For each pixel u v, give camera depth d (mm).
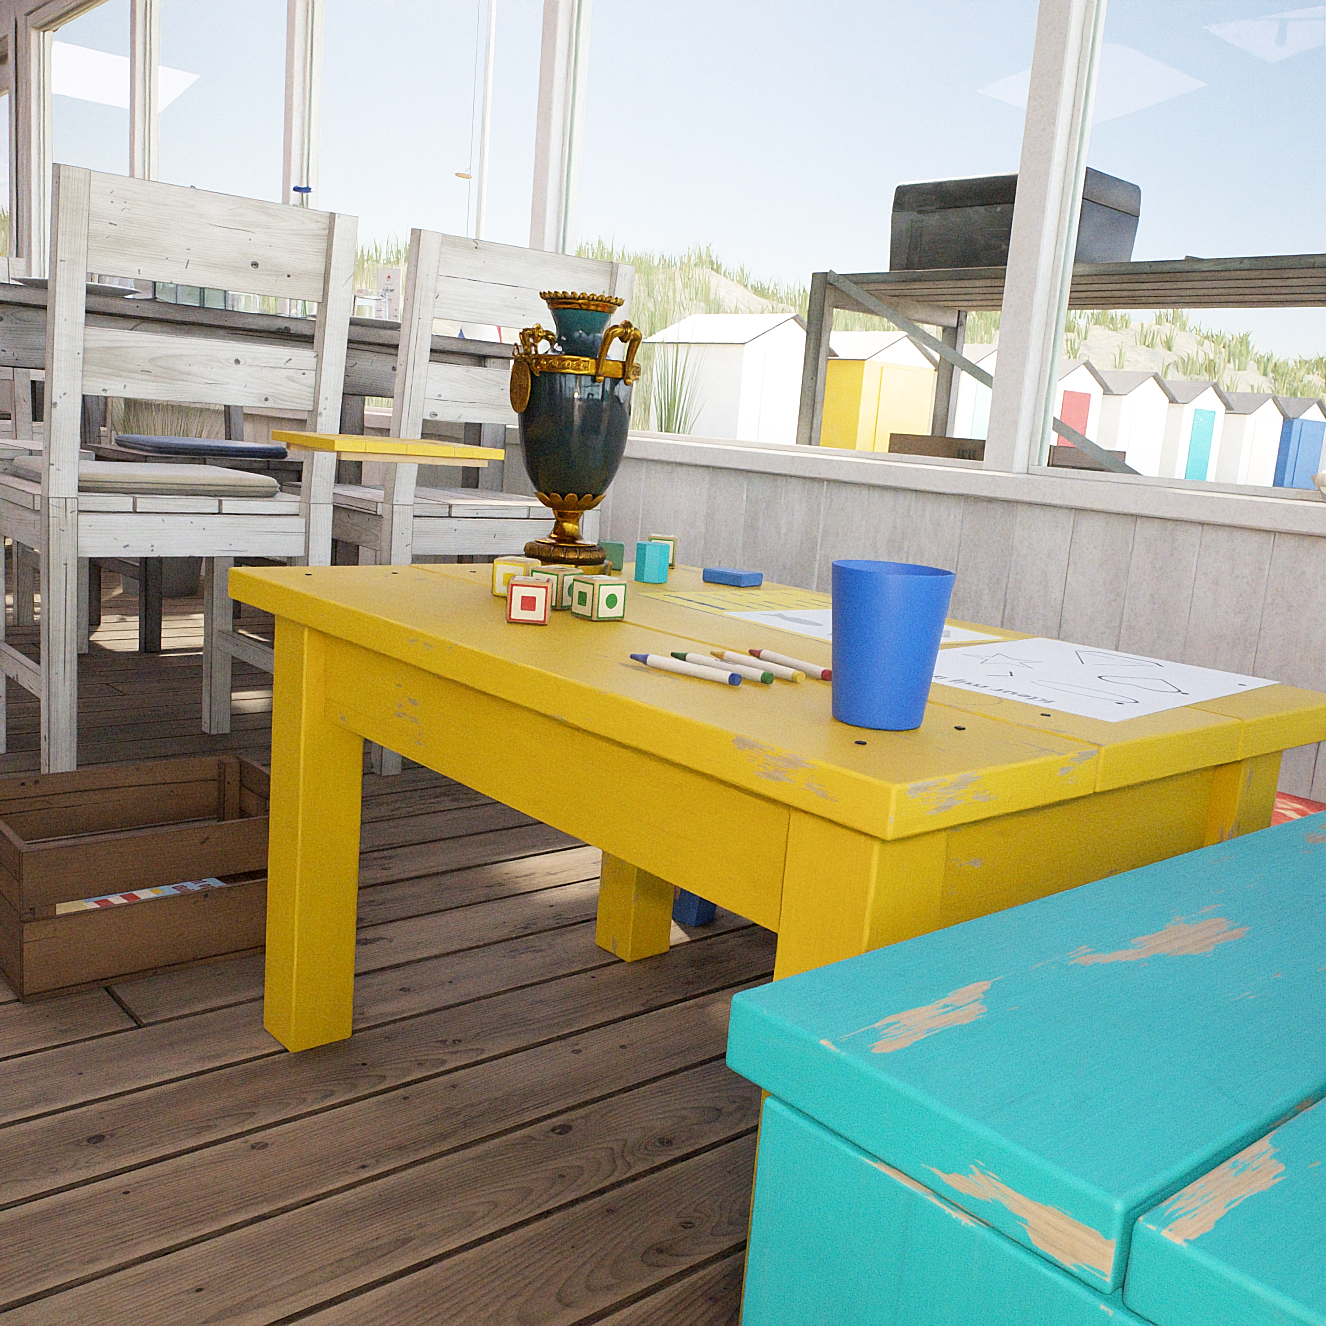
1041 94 1942
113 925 1362
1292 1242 358
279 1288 931
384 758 2208
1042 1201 386
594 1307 938
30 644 3059
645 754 866
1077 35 1917
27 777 1532
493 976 1471
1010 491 1973
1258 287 2014
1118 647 1882
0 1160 1055
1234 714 895
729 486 2465
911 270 2420
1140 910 607
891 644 742
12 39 5587
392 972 1460
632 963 1536
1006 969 526
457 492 2547
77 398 1768
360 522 2247
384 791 2133
